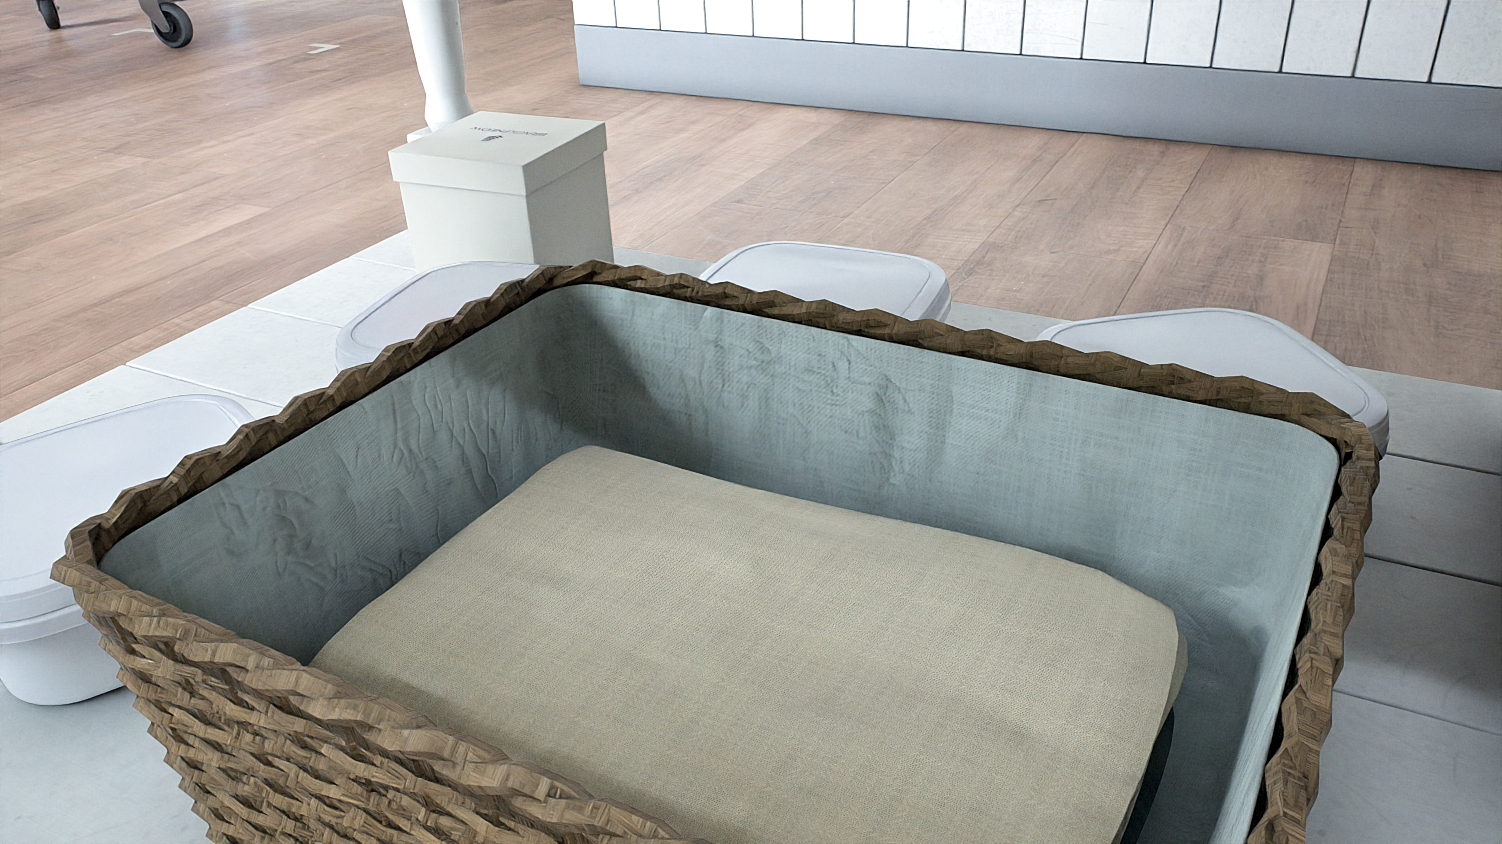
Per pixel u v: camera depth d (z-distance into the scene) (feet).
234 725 1.131
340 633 1.365
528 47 8.346
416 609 1.386
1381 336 3.847
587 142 2.604
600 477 1.639
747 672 1.271
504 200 2.460
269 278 4.667
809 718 1.207
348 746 1.021
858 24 6.291
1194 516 1.463
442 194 2.519
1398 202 4.934
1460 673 1.572
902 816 1.091
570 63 7.844
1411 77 5.216
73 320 4.373
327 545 1.485
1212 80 5.597
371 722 0.955
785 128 6.272
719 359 1.741
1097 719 1.205
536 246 2.502
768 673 1.269
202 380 2.487
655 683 1.262
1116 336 1.988
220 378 2.492
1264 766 0.911
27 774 1.511
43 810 1.456
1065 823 1.092
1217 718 1.475
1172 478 1.459
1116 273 4.387
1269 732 0.941
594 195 2.686
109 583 1.133
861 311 1.609
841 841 1.071
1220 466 1.423
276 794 1.171
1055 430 1.514
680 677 1.268
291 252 4.914
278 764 1.127
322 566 1.482
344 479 1.494
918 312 2.117
